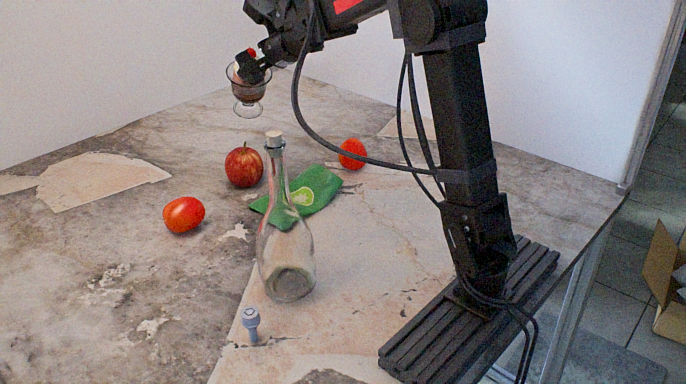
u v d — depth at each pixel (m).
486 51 1.071
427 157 0.645
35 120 1.107
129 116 1.265
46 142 1.141
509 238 0.673
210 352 0.682
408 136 1.174
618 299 1.913
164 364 0.667
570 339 1.168
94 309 0.751
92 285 0.793
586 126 0.990
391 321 0.720
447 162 0.635
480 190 0.627
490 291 0.667
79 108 1.168
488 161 0.626
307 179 0.984
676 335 1.725
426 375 0.609
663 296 1.755
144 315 0.739
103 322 0.730
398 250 0.845
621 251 2.137
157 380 0.647
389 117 1.258
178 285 0.789
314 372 0.652
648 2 0.832
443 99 0.604
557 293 1.948
